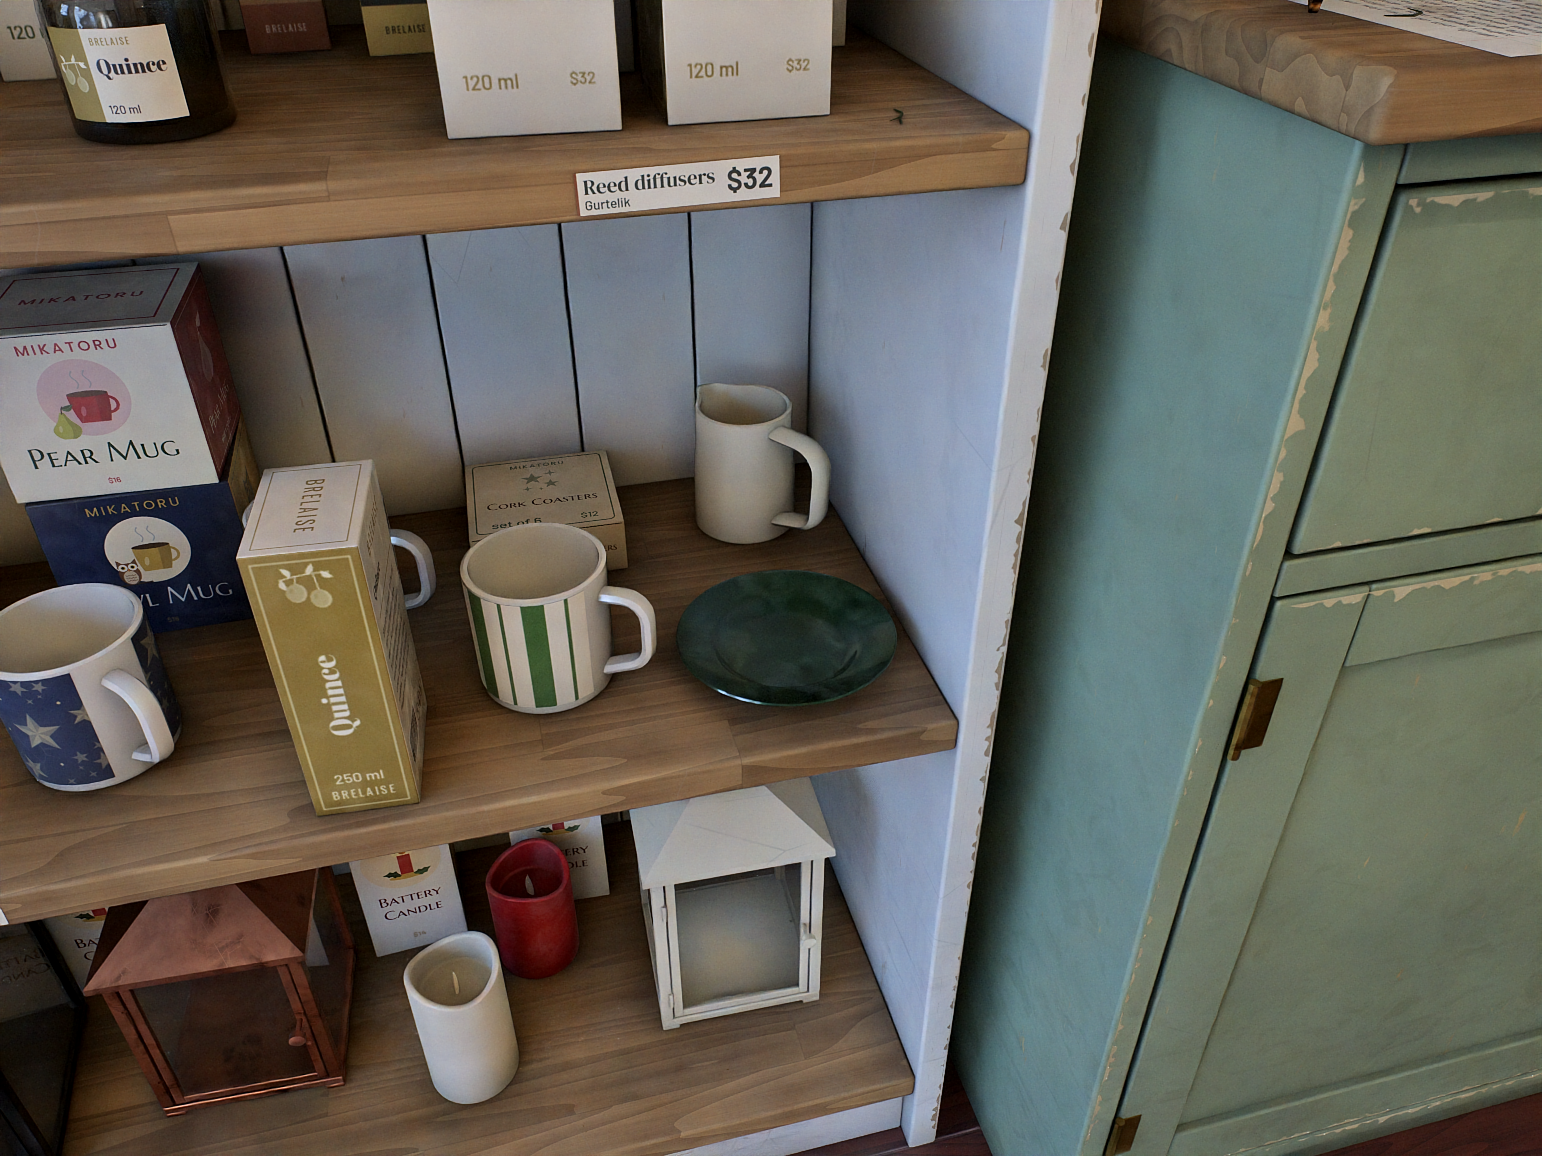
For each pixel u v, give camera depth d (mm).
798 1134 958
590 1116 895
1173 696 590
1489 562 564
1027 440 600
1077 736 702
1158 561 585
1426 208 438
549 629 669
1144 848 642
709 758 681
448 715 712
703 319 873
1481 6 473
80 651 690
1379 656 578
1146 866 643
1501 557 560
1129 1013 709
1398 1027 826
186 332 699
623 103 550
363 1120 893
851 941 1026
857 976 997
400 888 977
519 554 728
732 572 835
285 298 789
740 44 505
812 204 848
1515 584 574
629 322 860
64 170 463
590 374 875
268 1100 906
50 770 643
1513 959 812
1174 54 491
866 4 684
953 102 551
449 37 477
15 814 646
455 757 682
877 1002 976
